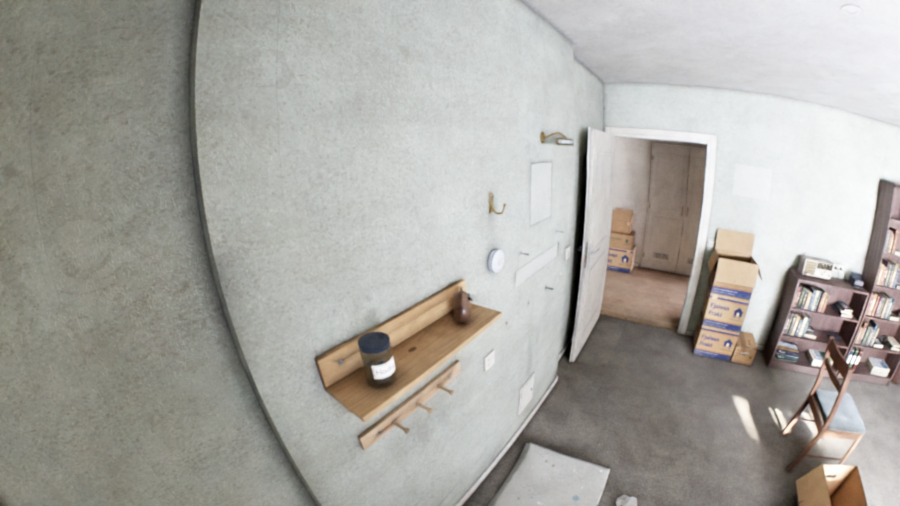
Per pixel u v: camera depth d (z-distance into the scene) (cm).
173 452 44.8
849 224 168.3
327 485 74.5
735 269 225.5
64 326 26.1
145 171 39.8
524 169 144.1
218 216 47.7
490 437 164.7
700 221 268.5
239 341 53.6
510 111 126.3
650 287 420.3
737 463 140.8
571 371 266.2
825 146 170.4
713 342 251.8
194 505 46.4
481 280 128.0
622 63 208.3
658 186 444.7
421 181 91.7
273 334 60.3
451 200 104.6
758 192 225.8
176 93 41.4
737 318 232.7
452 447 131.3
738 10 83.8
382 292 86.0
